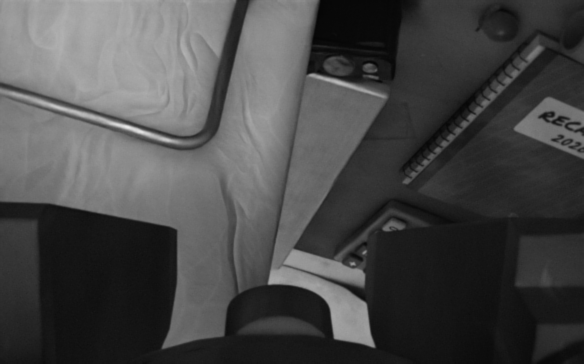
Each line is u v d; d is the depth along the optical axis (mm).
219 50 485
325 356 85
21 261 110
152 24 481
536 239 110
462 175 809
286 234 864
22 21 460
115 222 142
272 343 86
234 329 90
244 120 471
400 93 757
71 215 123
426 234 147
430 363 145
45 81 449
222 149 460
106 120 437
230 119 469
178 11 489
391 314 165
